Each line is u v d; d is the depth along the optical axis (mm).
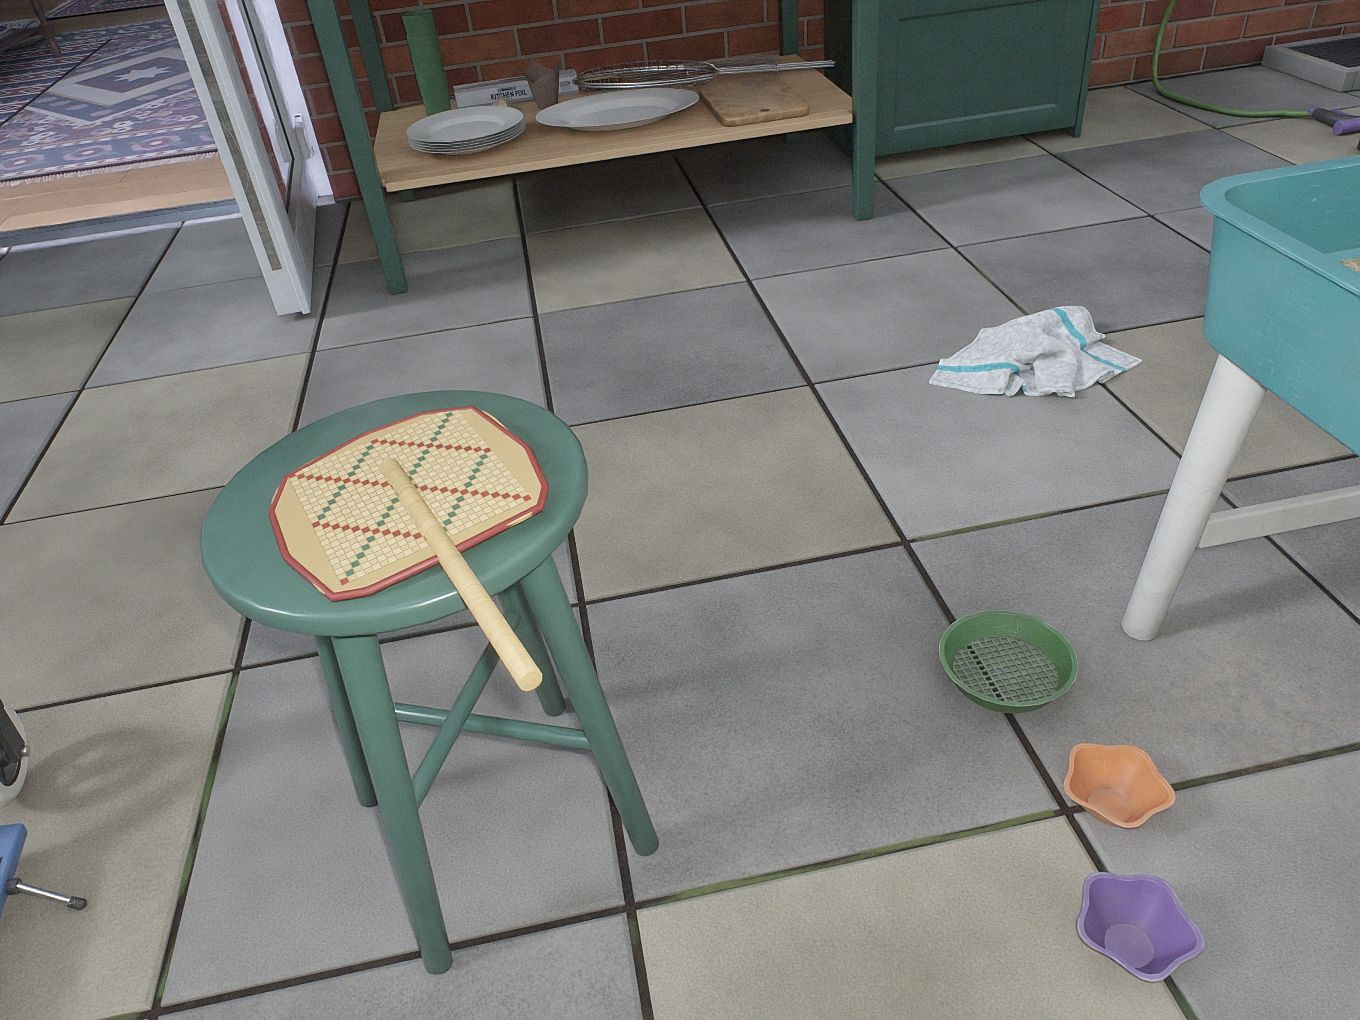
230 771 1167
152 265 2505
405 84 2634
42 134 3637
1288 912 920
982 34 2454
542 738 953
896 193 2462
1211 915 924
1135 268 2004
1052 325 1778
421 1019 912
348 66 1943
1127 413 1593
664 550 1421
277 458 856
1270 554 1303
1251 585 1261
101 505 1652
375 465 815
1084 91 2577
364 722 788
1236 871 957
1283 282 831
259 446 1752
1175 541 1099
